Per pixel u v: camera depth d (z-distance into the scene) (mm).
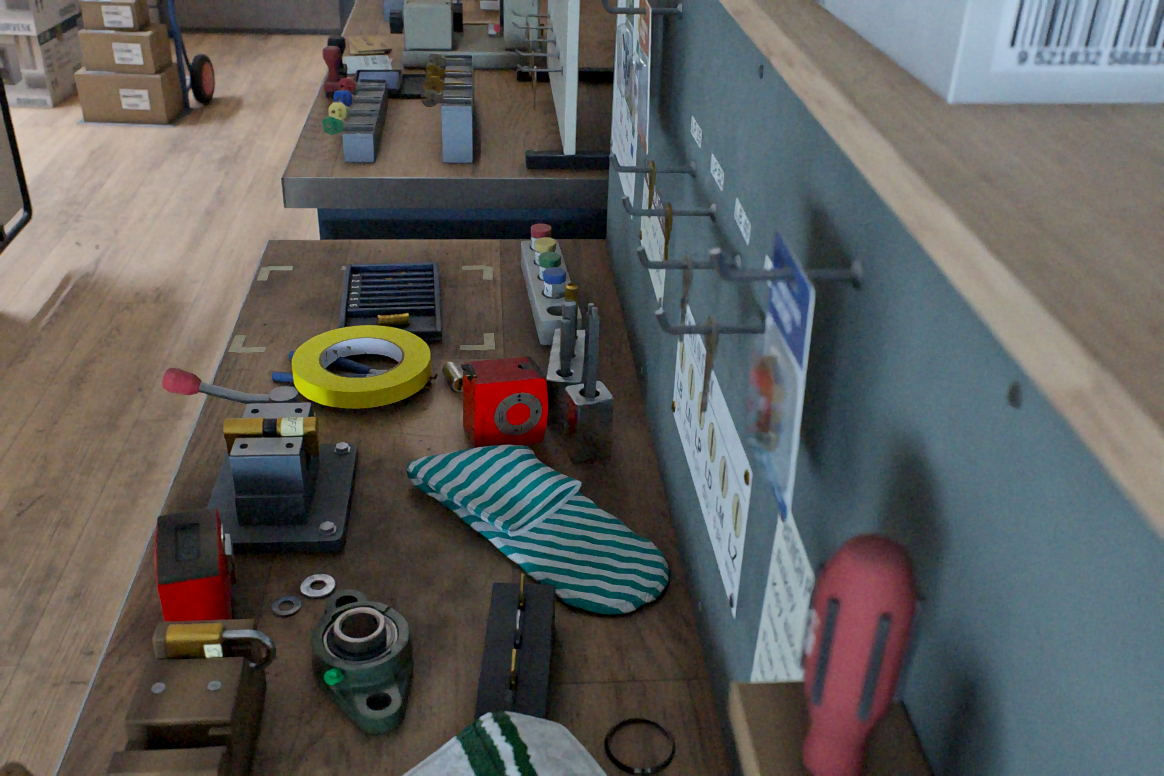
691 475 822
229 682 664
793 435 453
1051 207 337
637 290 1103
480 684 707
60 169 3939
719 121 709
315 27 5644
